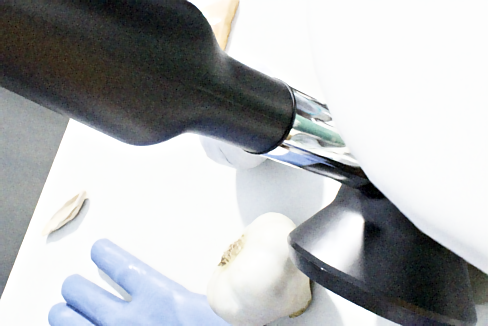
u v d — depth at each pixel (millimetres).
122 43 126
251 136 157
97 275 384
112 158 407
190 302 312
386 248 195
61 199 437
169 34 134
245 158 289
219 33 357
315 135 167
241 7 358
